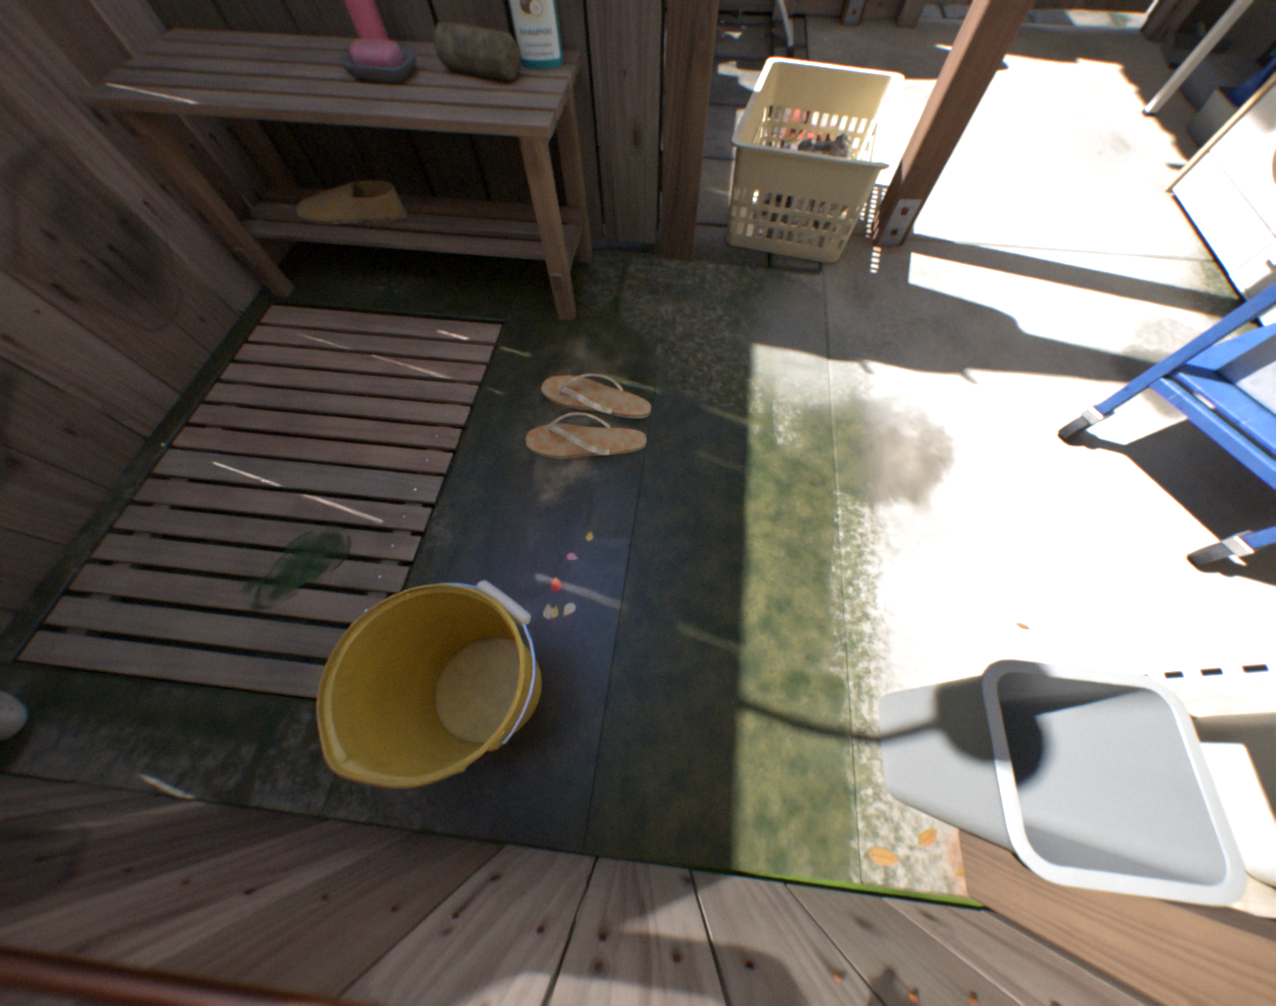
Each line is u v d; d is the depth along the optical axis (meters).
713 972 0.379
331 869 0.488
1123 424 1.025
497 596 0.567
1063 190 1.433
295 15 0.850
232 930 0.353
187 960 0.311
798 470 0.957
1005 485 0.953
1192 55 1.498
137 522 0.858
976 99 0.994
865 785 0.711
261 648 0.756
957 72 0.958
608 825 0.651
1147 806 0.496
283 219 1.056
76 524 0.849
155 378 0.946
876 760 0.726
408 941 0.367
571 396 0.980
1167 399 0.823
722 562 0.847
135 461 0.917
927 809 0.599
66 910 0.352
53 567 0.817
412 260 1.199
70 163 0.783
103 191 0.830
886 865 0.666
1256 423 0.754
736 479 0.929
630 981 0.351
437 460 0.922
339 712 0.517
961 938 0.514
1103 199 1.412
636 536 0.849
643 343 1.068
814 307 1.187
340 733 0.502
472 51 0.750
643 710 0.722
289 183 1.099
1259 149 1.195
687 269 1.193
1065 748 0.597
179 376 0.990
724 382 1.039
